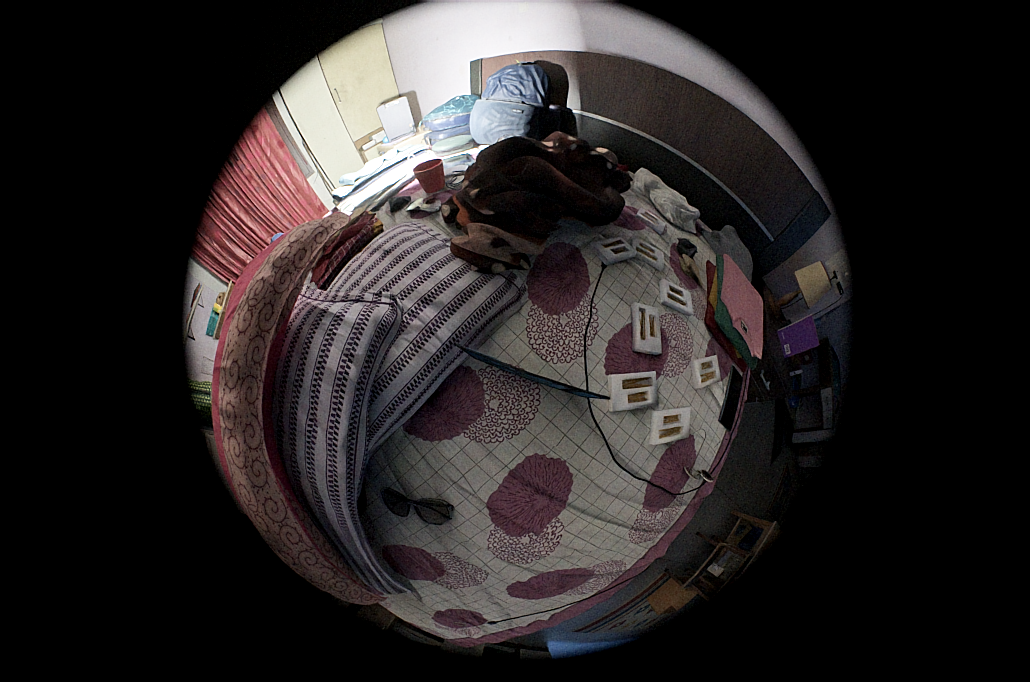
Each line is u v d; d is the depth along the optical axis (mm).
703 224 484
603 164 261
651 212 463
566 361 297
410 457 235
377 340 177
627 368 292
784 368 233
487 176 221
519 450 247
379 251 287
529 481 228
